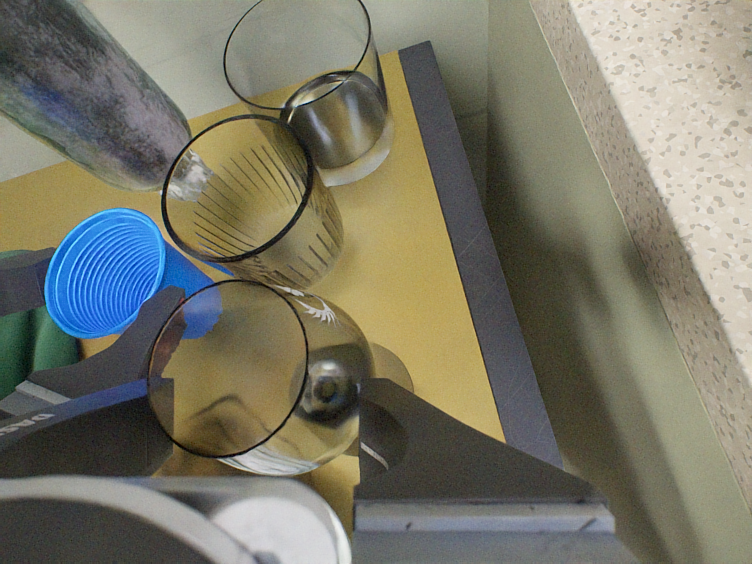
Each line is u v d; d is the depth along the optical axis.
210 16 0.323
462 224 0.294
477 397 0.261
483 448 0.097
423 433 0.105
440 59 0.400
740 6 0.190
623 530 0.368
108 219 0.254
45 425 0.110
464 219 0.295
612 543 0.069
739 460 0.168
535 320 0.517
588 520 0.072
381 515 0.073
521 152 0.375
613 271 0.243
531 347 0.600
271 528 0.052
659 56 0.191
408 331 0.281
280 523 0.052
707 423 0.185
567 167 0.272
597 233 0.251
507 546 0.068
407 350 0.278
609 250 0.241
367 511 0.074
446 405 0.263
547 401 0.586
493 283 0.278
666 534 0.269
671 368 0.204
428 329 0.279
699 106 0.181
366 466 0.132
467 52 0.399
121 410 0.129
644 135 0.182
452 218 0.297
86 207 0.370
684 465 0.218
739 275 0.159
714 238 0.165
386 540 0.070
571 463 0.529
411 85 0.336
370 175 0.321
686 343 0.185
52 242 0.366
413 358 0.275
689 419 0.200
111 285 0.279
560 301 0.377
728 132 0.175
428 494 0.078
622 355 0.263
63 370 0.179
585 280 0.295
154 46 0.336
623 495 0.340
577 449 0.471
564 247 0.323
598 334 0.298
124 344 0.195
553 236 0.345
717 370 0.167
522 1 0.274
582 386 0.378
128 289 0.290
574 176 0.264
